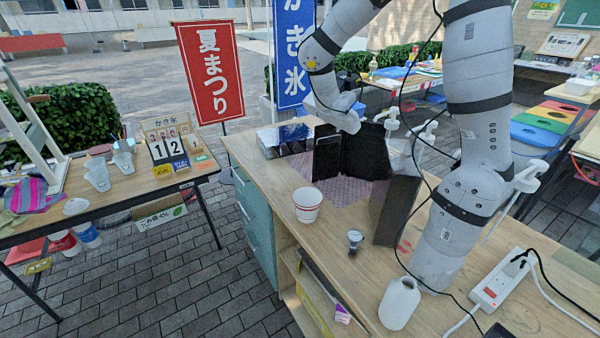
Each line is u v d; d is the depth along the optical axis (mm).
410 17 5180
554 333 488
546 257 635
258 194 1031
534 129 2005
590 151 1408
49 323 1334
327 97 644
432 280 535
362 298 555
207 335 1286
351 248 617
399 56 3512
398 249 662
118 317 1364
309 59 527
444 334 487
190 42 1668
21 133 1013
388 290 463
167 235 1847
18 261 1646
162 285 1519
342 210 790
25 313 1378
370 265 625
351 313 793
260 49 9064
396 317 464
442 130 3286
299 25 2053
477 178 387
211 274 1579
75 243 1365
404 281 482
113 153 1467
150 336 1283
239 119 3659
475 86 354
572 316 509
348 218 761
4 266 1055
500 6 331
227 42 1793
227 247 1754
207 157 1444
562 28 3397
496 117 376
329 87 619
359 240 620
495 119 379
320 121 1374
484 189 380
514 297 550
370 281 589
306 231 720
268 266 1321
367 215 770
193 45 1687
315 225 739
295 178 935
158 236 1839
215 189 2297
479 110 368
